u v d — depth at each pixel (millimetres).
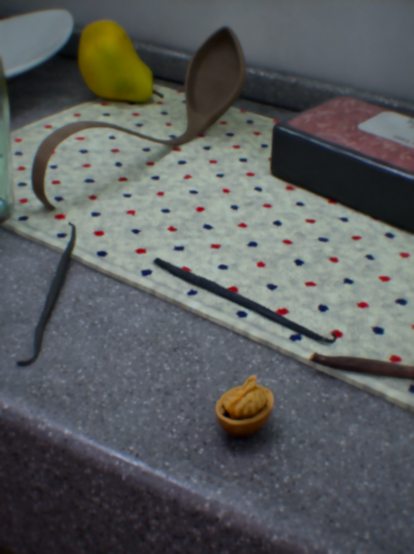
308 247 734
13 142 894
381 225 777
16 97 1023
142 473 468
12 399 511
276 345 609
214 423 541
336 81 1009
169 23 1090
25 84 1063
